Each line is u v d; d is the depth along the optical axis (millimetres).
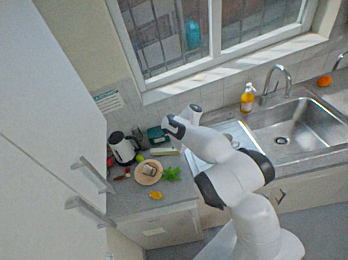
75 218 365
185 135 673
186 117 885
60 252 299
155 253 1717
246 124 1155
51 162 346
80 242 357
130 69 1168
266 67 1115
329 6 952
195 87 1164
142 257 1641
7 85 295
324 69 1160
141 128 1410
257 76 1156
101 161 582
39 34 441
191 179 1066
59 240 305
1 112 269
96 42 940
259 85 1208
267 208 447
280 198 1107
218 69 1188
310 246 1377
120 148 1186
